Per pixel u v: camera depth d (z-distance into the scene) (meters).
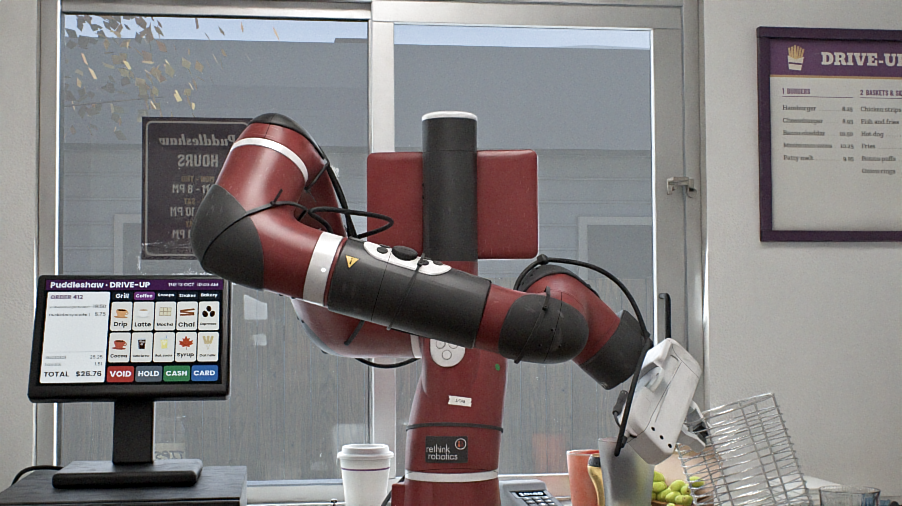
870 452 2.374
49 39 2.239
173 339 1.902
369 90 2.353
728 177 2.362
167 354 1.890
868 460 2.372
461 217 1.832
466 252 1.834
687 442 1.666
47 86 2.235
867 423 2.375
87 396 1.851
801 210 2.373
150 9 2.306
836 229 2.381
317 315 1.872
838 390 2.371
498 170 1.879
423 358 1.839
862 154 2.394
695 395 2.365
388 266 1.504
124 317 1.908
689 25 2.396
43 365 1.860
